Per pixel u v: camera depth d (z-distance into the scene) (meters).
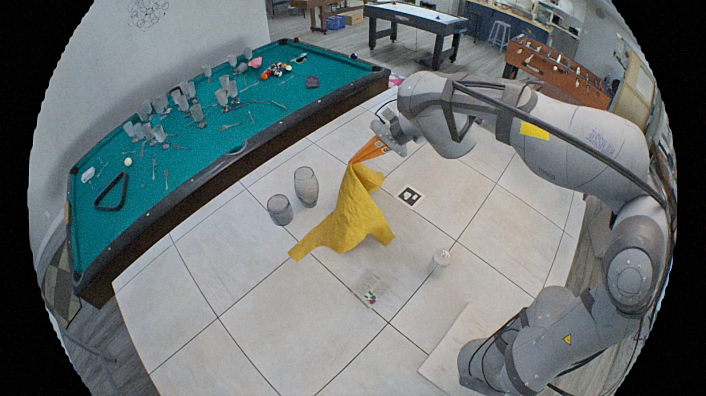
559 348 0.294
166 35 2.171
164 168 1.318
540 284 0.806
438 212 1.017
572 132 0.227
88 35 1.246
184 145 1.437
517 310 0.758
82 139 1.910
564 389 1.076
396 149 0.637
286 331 0.747
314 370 0.675
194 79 1.957
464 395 0.598
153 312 0.745
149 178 1.273
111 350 1.216
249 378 0.647
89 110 1.836
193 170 1.241
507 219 0.989
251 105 1.665
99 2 1.009
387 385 0.645
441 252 0.799
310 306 0.800
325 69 1.967
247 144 1.348
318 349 0.715
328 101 1.594
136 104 2.358
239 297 0.810
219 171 1.250
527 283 0.815
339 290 0.833
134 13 1.648
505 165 1.182
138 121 1.689
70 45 0.996
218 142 1.434
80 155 1.966
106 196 1.196
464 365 0.627
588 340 0.240
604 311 0.223
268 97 1.719
